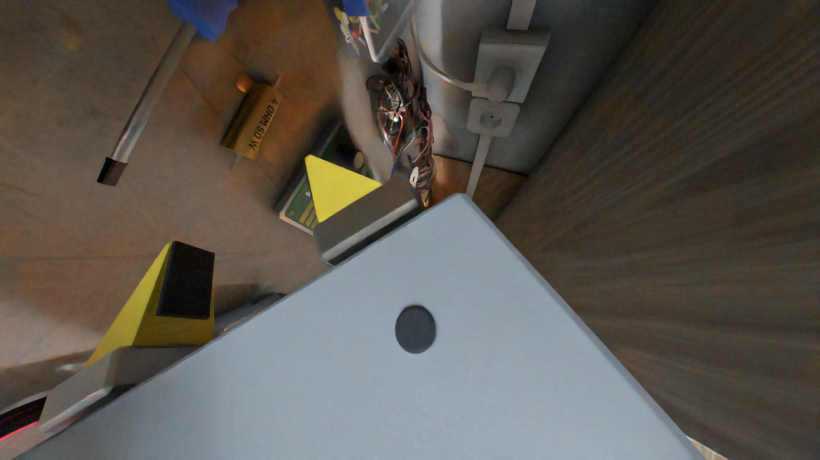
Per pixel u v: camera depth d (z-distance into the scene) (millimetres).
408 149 458
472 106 371
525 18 252
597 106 271
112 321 107
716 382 80
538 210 378
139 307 65
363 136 282
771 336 69
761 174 86
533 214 399
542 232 326
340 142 218
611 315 146
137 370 54
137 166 101
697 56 137
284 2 140
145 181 105
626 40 244
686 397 88
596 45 260
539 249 316
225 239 153
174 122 109
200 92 115
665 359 102
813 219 67
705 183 110
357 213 51
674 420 89
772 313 70
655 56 183
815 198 68
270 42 141
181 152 116
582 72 293
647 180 152
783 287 70
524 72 286
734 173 97
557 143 389
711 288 93
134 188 102
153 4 89
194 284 80
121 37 84
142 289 70
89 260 94
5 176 69
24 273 78
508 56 275
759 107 93
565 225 259
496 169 567
